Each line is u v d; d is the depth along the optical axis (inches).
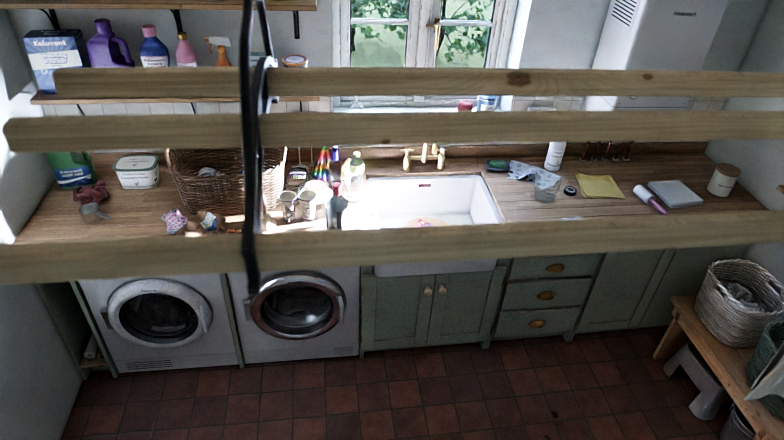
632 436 98.99
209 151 92.92
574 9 93.90
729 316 93.81
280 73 20.54
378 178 101.91
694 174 109.92
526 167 106.46
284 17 87.23
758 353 87.70
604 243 17.07
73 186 91.12
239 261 15.20
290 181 97.75
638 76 23.02
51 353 89.59
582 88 22.86
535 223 16.80
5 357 76.26
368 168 103.16
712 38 88.85
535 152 110.84
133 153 97.07
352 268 94.14
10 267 14.10
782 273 98.40
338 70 20.97
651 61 89.84
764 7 99.07
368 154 104.96
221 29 86.82
